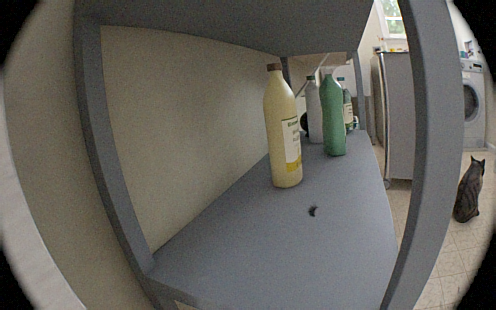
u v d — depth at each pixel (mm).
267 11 323
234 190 509
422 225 108
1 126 57
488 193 851
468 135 1574
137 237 261
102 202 245
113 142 236
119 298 257
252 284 238
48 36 167
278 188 485
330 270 235
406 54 1010
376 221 303
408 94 1087
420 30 79
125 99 297
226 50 561
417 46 87
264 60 812
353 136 805
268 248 300
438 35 75
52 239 184
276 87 433
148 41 327
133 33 296
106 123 227
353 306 175
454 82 79
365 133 823
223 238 338
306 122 861
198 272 268
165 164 375
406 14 88
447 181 95
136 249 257
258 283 238
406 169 1219
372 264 224
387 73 1131
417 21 78
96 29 196
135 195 314
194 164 447
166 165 378
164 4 228
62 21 179
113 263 262
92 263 231
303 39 577
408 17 87
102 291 234
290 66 1171
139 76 318
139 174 324
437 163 96
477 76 1324
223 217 401
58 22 174
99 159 219
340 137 603
